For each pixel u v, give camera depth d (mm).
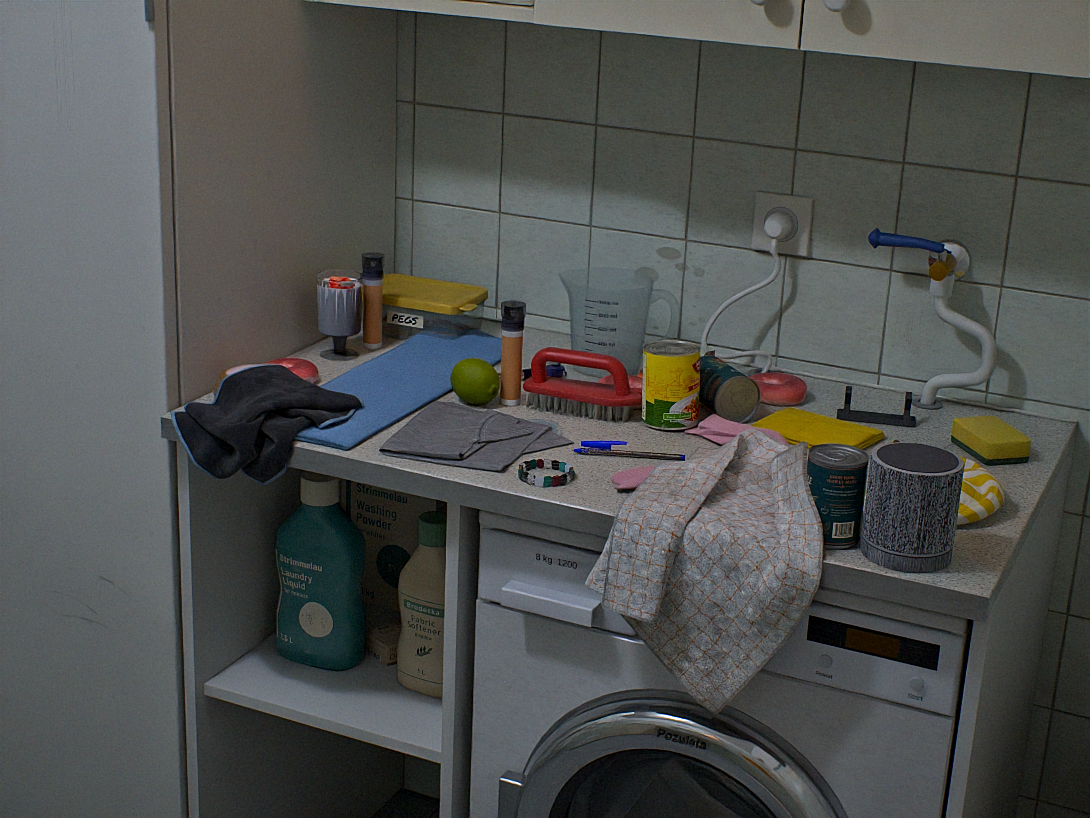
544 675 2097
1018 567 1969
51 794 2517
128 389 2225
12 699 2493
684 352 2194
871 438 2192
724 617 1915
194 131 2151
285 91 2324
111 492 2290
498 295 2637
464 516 2083
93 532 2326
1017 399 2337
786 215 2379
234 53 2200
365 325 2478
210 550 2316
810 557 1846
